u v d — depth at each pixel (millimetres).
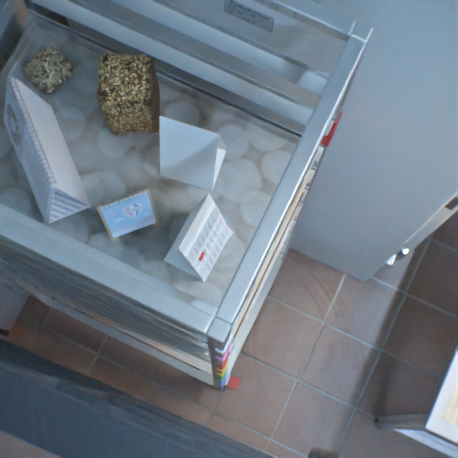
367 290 2841
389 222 2116
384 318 2821
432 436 2529
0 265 2089
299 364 2786
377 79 1427
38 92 1619
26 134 1443
